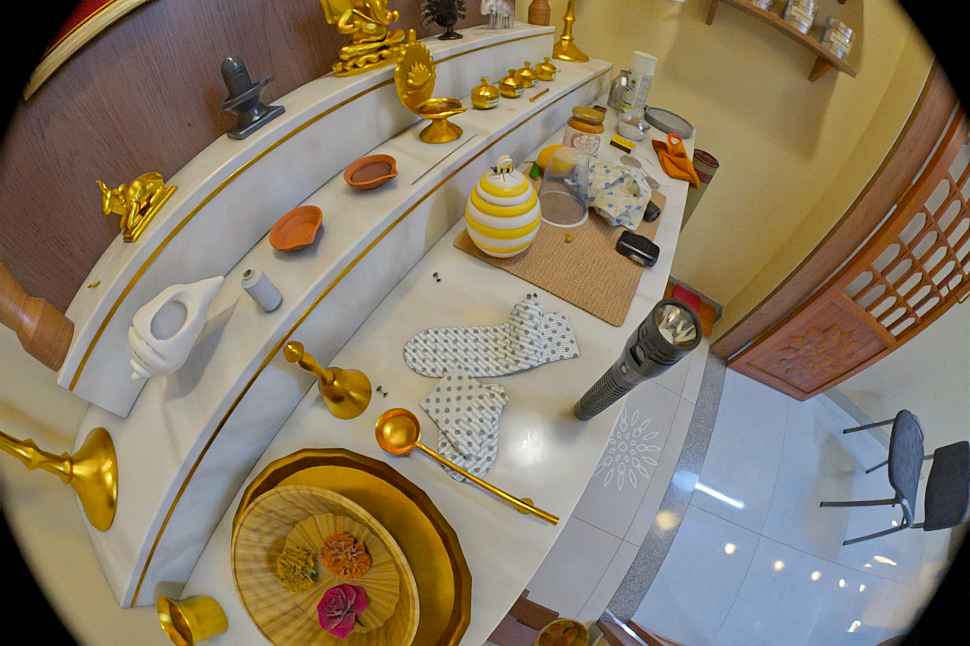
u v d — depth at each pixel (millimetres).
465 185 425
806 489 817
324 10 225
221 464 228
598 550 827
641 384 1118
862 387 816
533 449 305
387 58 324
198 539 203
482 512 273
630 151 582
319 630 181
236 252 280
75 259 131
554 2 629
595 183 444
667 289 1269
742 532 787
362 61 302
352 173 338
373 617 204
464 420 300
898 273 444
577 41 719
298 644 151
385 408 324
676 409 1063
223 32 167
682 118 700
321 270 279
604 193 433
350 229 307
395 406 326
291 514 236
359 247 304
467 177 418
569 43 656
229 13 153
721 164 775
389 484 281
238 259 286
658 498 902
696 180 557
